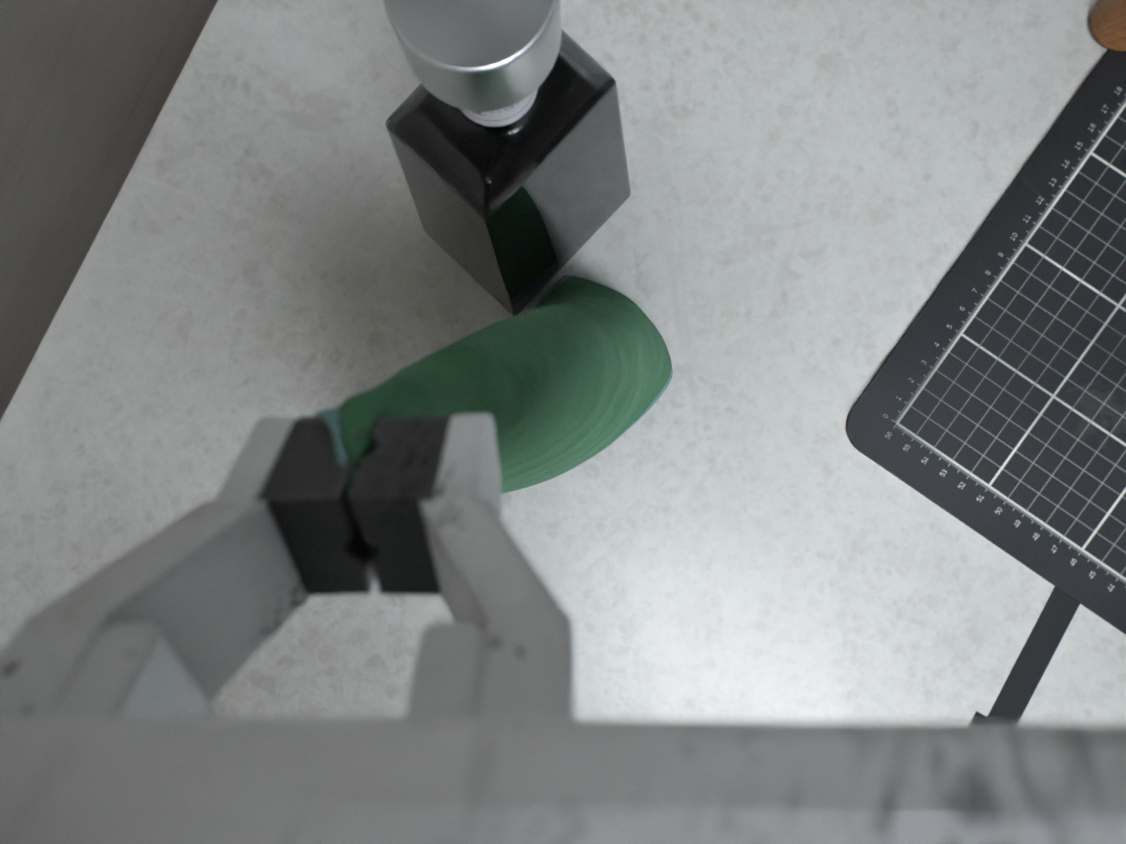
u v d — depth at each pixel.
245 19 0.348
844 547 0.336
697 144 0.340
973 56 0.336
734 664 0.338
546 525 0.341
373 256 0.345
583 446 0.251
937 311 0.333
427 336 0.344
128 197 0.349
